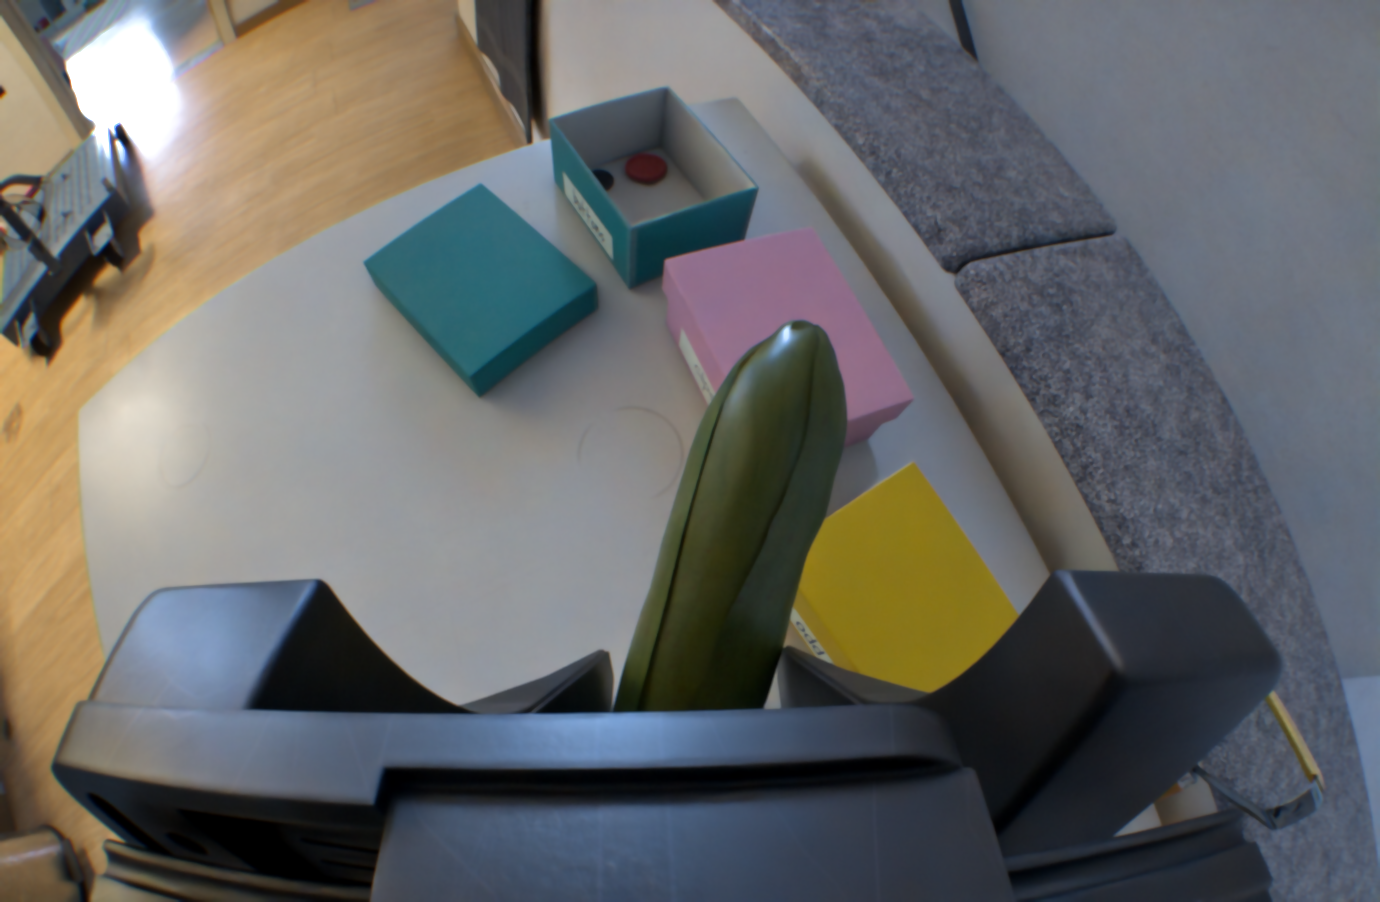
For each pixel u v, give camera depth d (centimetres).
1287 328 89.9
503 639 27.3
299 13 89.7
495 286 26.8
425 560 26.7
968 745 5.6
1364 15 31.1
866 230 37.0
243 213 86.0
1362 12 30.9
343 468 26.0
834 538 26.3
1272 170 72.7
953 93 32.8
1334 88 49.4
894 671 26.3
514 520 28.1
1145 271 34.5
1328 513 100.8
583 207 29.3
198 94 78.5
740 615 12.6
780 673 15.1
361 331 26.8
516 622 27.6
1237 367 105.2
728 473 12.0
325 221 92.2
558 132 25.8
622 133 29.8
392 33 99.3
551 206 30.5
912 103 31.4
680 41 39.7
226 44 79.5
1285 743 32.3
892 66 31.8
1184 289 106.3
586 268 30.6
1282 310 88.8
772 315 27.0
